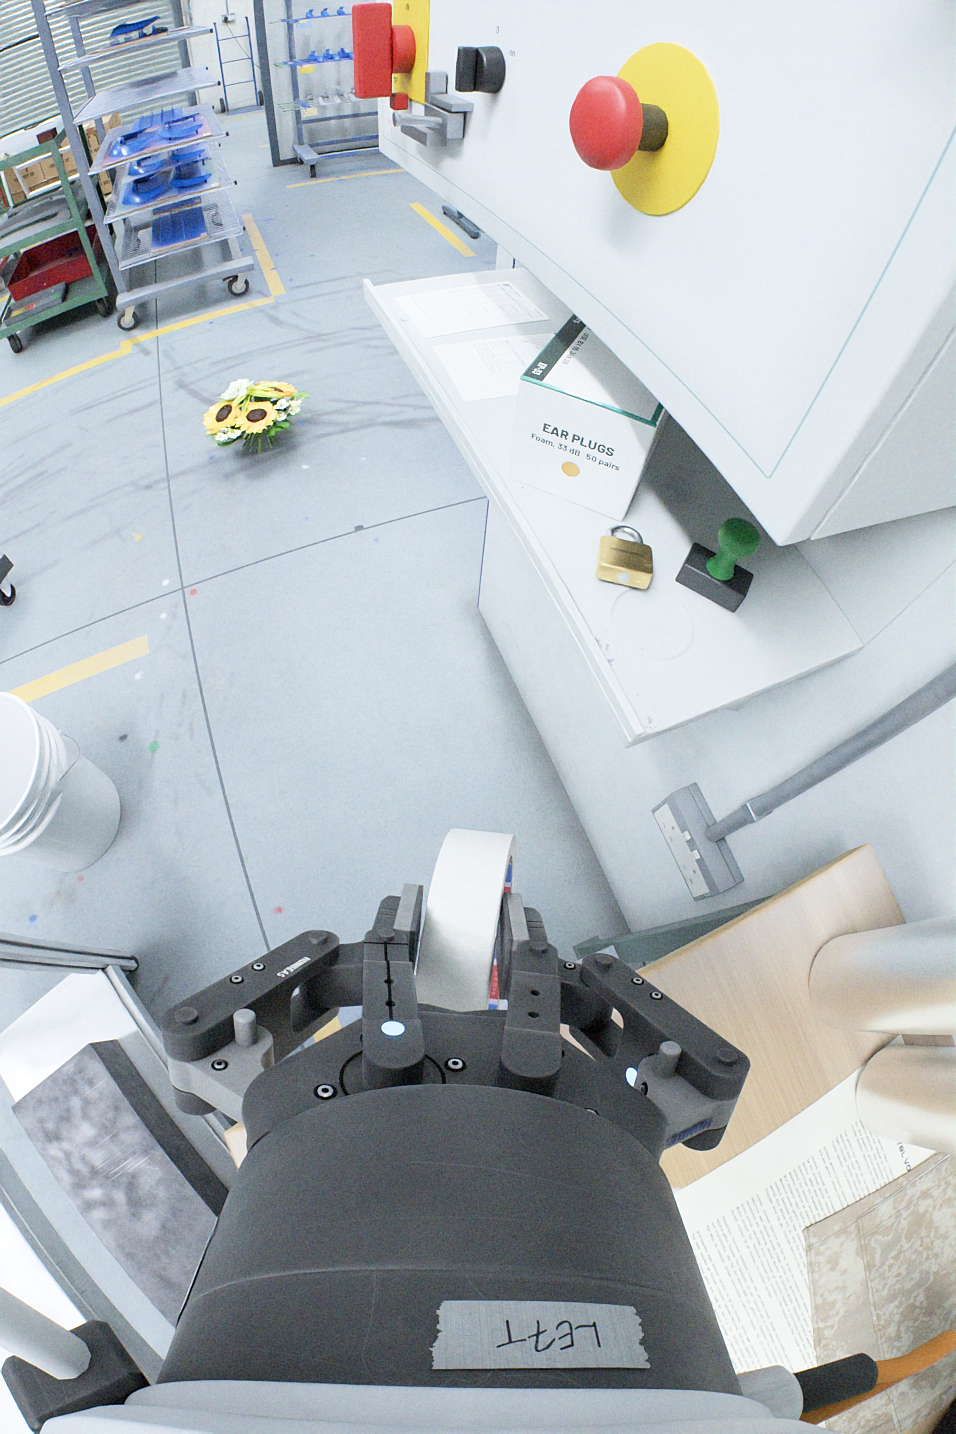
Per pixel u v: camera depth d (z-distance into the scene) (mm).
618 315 251
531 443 412
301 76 2429
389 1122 66
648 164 177
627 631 404
